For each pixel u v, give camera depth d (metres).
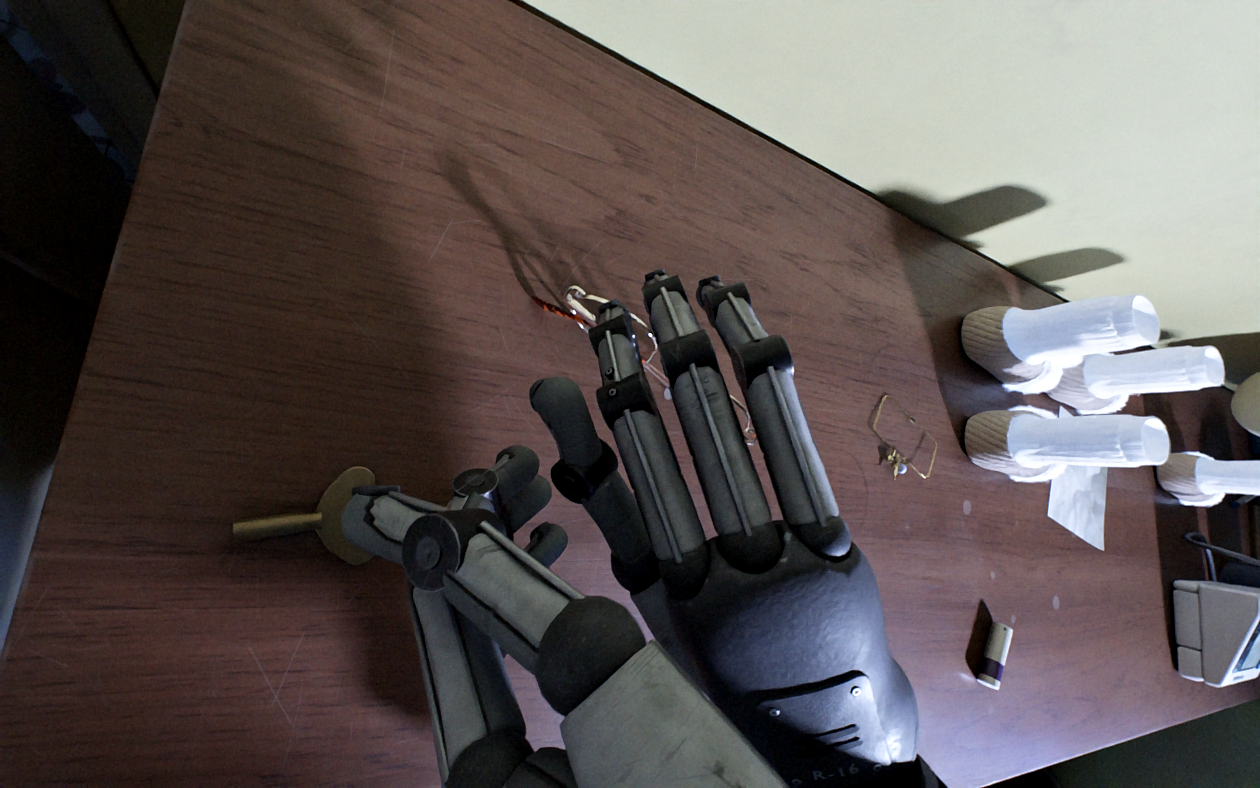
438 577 0.109
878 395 0.383
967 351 0.436
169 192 0.193
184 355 0.191
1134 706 0.545
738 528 0.145
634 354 0.177
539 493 0.194
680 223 0.307
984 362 0.433
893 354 0.396
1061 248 0.460
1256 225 0.395
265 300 0.204
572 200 0.274
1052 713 0.464
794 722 0.150
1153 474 0.620
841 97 0.317
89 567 0.174
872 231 0.396
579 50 0.283
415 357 0.230
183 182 0.195
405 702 0.216
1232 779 1.501
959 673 0.403
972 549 0.425
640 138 0.298
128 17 0.320
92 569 0.175
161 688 0.180
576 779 0.087
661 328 0.173
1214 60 0.264
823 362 0.357
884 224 0.404
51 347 0.462
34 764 0.165
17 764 0.163
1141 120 0.308
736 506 0.145
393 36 0.236
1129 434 0.347
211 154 0.200
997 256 0.486
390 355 0.225
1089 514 0.530
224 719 0.188
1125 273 0.490
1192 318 0.572
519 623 0.100
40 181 0.393
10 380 0.416
